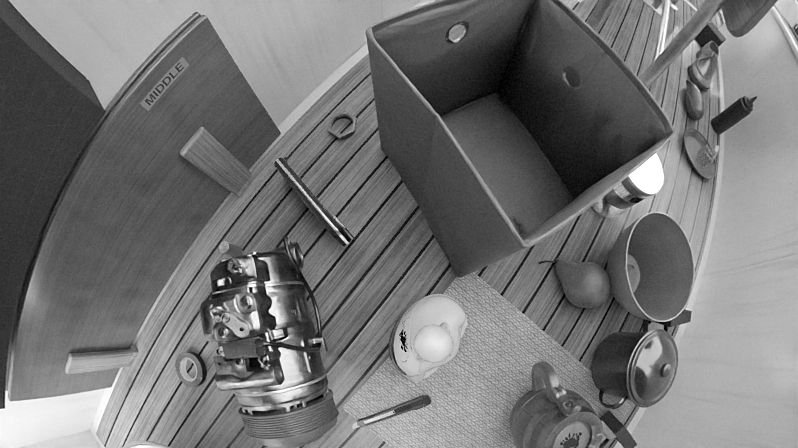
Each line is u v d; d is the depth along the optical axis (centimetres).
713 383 31.0
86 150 22.7
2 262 11.3
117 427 42.1
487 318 48.8
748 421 18.2
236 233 52.7
